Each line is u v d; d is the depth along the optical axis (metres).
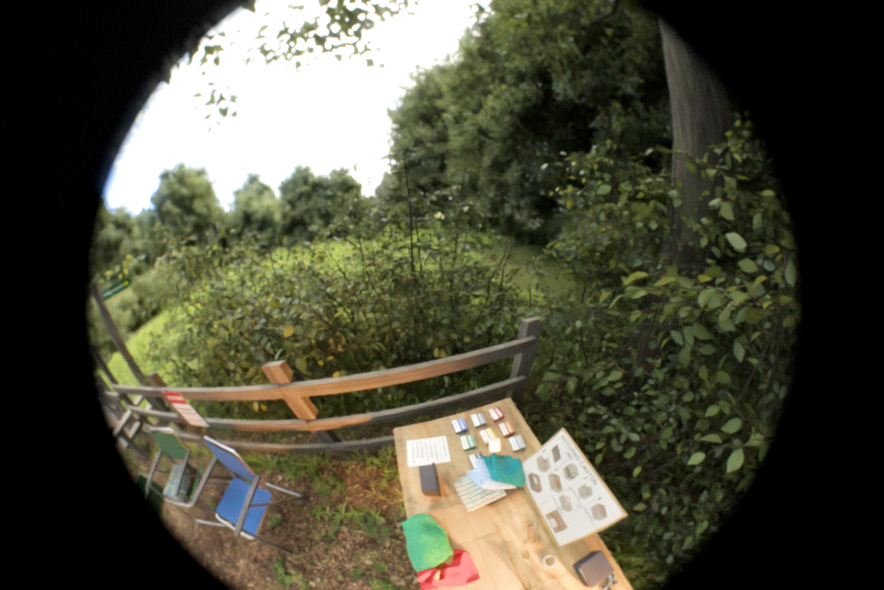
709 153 0.393
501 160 5.957
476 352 1.095
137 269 3.239
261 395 0.823
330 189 11.940
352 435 1.266
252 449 1.000
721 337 0.519
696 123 0.366
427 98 8.939
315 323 1.138
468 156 8.659
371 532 0.831
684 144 0.534
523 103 3.178
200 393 0.682
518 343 1.136
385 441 1.252
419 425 1.008
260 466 1.080
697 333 0.386
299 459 1.216
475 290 1.648
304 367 0.959
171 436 0.480
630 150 2.235
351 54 1.361
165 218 4.878
